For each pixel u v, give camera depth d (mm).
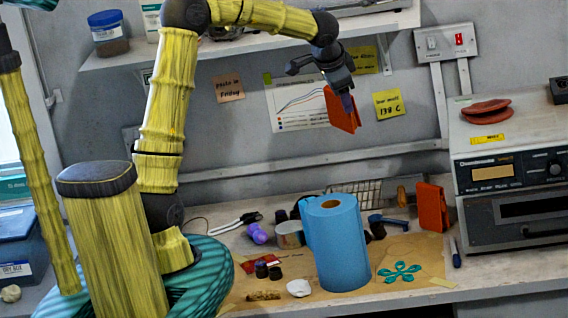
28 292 3044
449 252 2820
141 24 3172
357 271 2729
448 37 3077
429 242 2882
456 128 2826
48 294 2440
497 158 2668
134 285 2260
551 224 2699
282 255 2966
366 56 3142
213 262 2428
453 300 2664
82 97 3270
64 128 3311
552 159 2656
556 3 3035
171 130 2389
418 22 2865
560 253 2713
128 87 3245
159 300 2301
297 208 3165
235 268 2950
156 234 2377
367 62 3147
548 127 2730
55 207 2348
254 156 3284
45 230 2361
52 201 2345
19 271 3052
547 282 2623
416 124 3200
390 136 3221
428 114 3186
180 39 2394
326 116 3216
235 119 3248
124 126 3290
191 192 3346
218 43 2991
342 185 3188
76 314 2342
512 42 3087
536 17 3055
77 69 3240
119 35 3048
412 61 3135
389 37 3116
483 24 3077
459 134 2790
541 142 2662
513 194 2684
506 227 2713
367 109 3199
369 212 3094
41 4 2142
